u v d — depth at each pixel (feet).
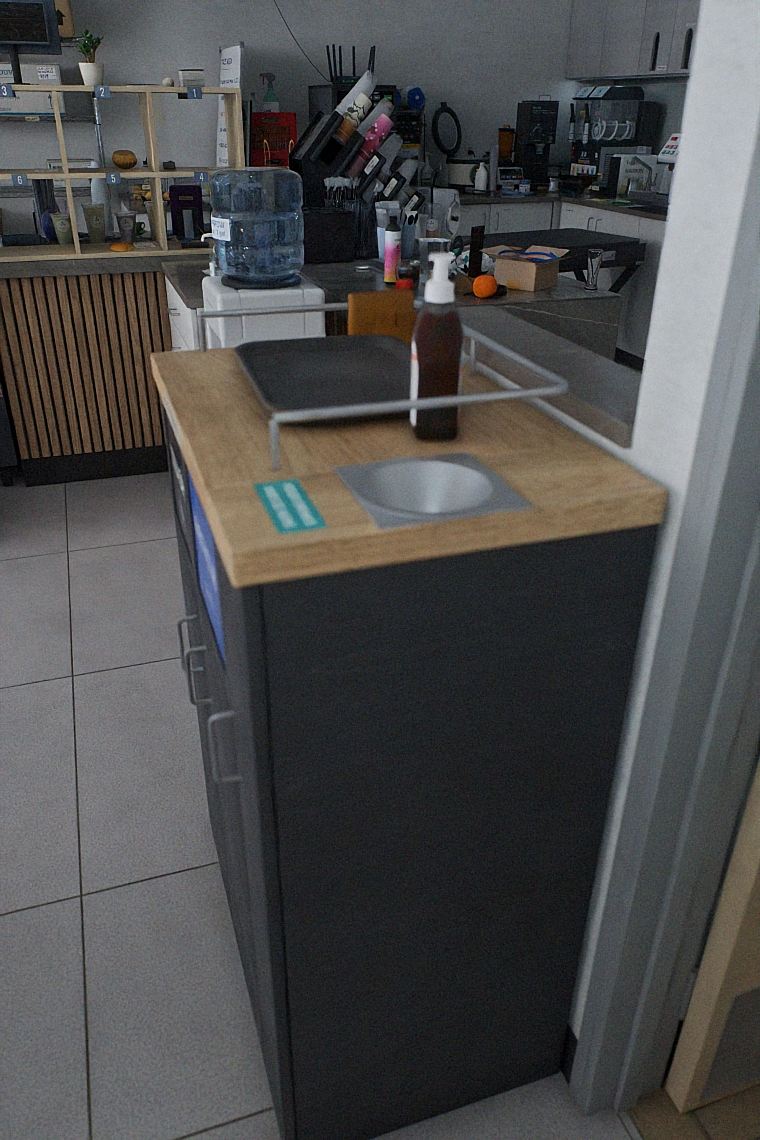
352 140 11.334
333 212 10.344
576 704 3.414
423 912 3.708
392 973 3.836
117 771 6.848
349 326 4.684
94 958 5.348
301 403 3.737
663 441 3.116
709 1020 4.128
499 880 3.775
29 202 18.304
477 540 2.873
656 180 20.108
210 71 18.261
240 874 4.349
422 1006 4.027
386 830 3.398
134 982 5.204
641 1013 4.140
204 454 3.316
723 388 2.722
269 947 3.501
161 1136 4.429
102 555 10.120
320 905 3.476
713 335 2.786
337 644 2.901
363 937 3.656
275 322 8.070
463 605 2.998
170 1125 4.477
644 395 3.183
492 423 3.666
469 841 3.589
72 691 7.782
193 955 5.372
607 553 3.101
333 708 3.024
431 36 19.319
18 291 10.739
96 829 6.299
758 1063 4.513
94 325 11.215
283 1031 3.783
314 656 2.894
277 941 3.498
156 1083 4.668
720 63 2.585
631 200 18.438
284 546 2.649
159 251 10.978
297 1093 4.027
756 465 2.802
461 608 3.002
